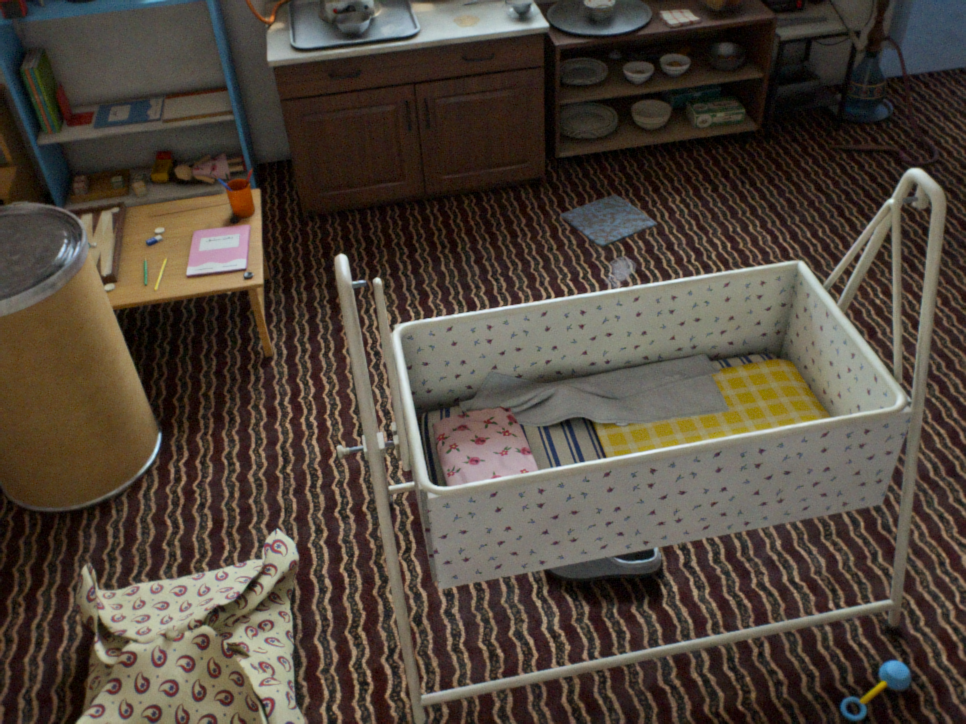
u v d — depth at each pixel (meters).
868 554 2.220
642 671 2.023
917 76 4.048
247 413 2.678
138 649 1.885
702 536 1.825
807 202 3.355
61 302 2.124
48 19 3.252
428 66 3.117
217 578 2.085
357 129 3.211
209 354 2.881
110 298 2.611
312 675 2.052
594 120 3.642
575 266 3.133
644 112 3.673
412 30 3.091
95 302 2.237
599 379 2.113
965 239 3.144
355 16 3.118
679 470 1.683
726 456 1.684
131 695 1.848
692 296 2.044
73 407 2.260
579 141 3.586
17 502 2.449
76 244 2.200
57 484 2.369
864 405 1.857
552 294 3.025
